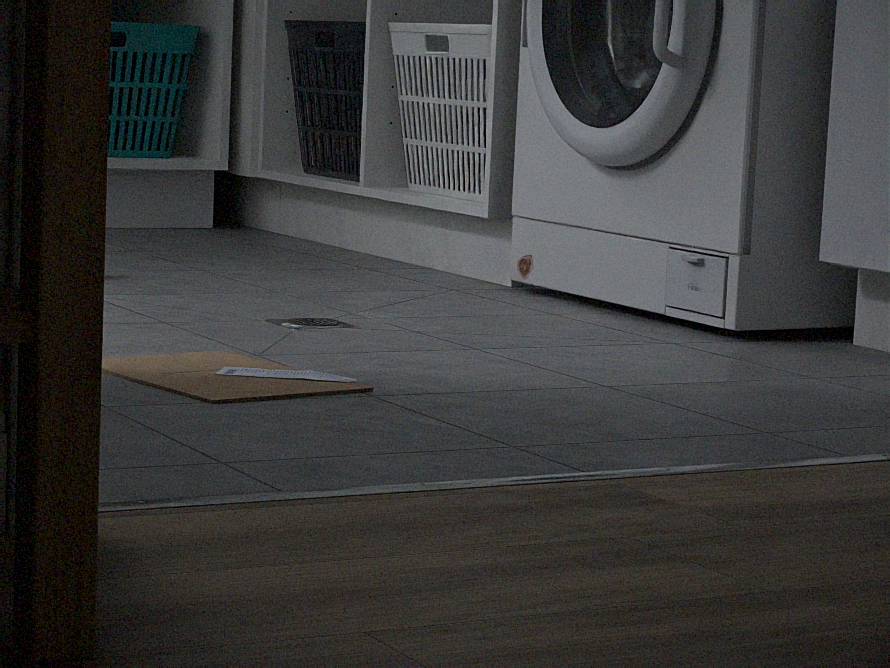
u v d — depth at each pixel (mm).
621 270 3134
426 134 3804
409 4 3799
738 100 2875
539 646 1359
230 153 4277
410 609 1435
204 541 1602
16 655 1285
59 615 1272
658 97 2957
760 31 2851
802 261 2938
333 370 2479
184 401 2218
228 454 1944
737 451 2079
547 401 2328
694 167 2966
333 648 1333
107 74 1241
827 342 2944
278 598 1447
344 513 1721
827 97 2920
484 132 3667
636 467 1973
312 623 1388
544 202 3313
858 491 1909
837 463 2036
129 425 2066
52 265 1241
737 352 2798
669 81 2936
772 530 1732
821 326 2969
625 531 1703
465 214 3587
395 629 1383
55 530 1264
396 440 2053
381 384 2392
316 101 4045
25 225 1259
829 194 2861
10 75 1559
